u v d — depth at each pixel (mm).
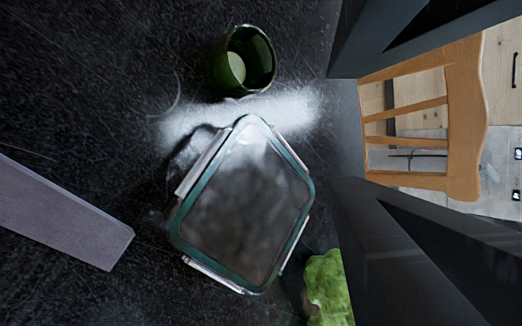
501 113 1461
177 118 275
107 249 224
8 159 189
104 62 229
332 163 453
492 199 1607
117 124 239
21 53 195
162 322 282
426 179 718
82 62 219
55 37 207
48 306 217
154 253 270
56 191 199
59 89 211
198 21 281
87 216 213
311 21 393
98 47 225
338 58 55
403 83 1841
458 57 587
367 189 64
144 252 264
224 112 310
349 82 467
